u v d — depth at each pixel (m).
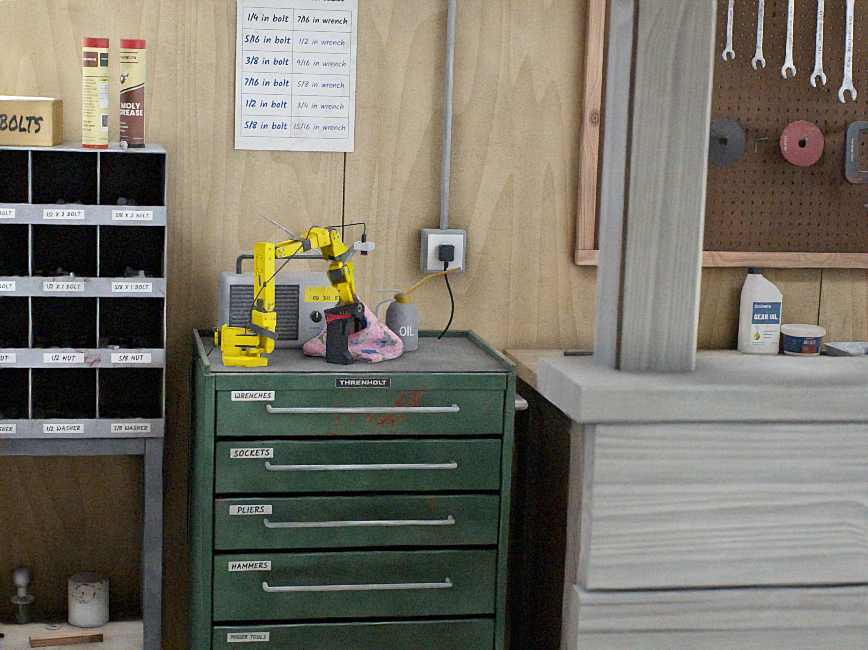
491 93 4.178
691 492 1.795
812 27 4.301
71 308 4.051
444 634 3.849
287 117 4.092
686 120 1.812
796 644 1.847
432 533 3.806
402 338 3.973
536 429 4.211
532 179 4.231
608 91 1.872
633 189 1.814
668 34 1.794
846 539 1.837
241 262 3.951
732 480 1.802
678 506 1.795
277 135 4.094
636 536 1.792
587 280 4.299
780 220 4.340
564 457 3.998
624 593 1.804
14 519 4.130
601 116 4.211
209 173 4.083
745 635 1.834
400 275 4.209
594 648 1.805
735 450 1.797
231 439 4.131
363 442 3.743
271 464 3.713
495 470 3.809
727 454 1.796
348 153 4.137
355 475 3.752
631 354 1.843
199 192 4.086
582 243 4.248
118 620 4.105
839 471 1.823
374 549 4.242
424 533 3.803
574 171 4.247
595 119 4.203
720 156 4.231
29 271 3.728
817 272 4.409
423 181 4.182
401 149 4.159
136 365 3.800
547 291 4.284
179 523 4.206
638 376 1.816
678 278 1.839
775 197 4.328
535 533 4.254
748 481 1.805
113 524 4.176
